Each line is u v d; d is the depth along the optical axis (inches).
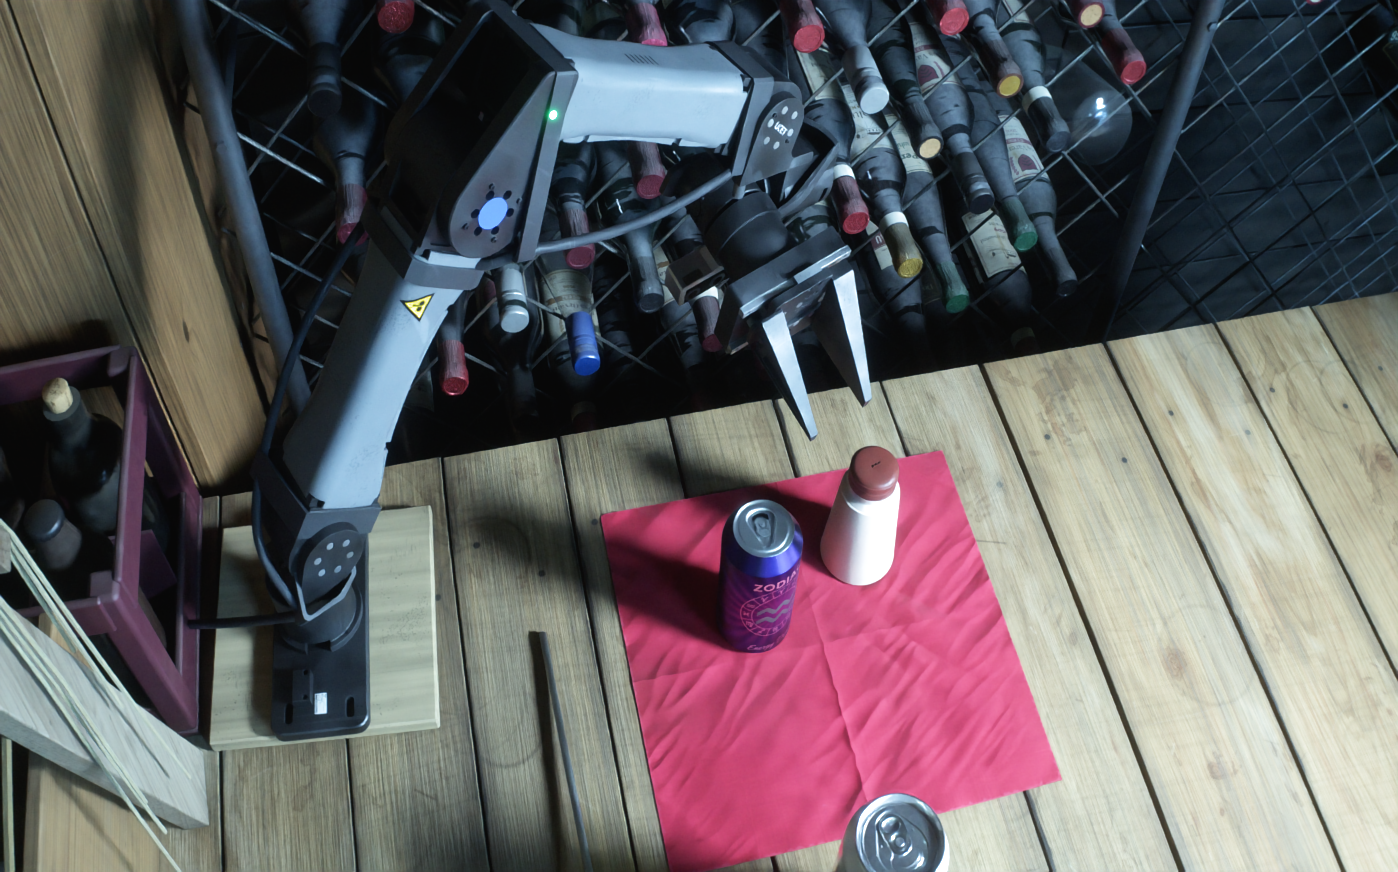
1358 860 33.97
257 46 50.01
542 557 39.40
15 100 29.40
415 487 40.74
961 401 43.69
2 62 28.51
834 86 51.07
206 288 44.51
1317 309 47.18
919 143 46.58
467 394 69.15
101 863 28.31
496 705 36.36
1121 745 36.19
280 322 47.70
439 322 31.57
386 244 29.68
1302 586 39.60
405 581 38.04
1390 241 79.47
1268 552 40.37
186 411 39.34
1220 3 46.66
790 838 34.29
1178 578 39.69
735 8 48.85
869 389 37.32
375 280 30.32
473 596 38.47
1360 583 39.71
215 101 39.65
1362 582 39.74
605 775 35.24
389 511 39.50
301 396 50.95
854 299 36.28
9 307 34.18
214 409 43.43
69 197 32.06
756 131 34.50
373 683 35.98
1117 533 40.66
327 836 33.71
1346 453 42.97
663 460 41.76
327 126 44.76
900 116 48.02
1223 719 36.72
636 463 41.65
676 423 42.67
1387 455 42.99
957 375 44.37
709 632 38.04
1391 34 51.36
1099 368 44.84
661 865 33.74
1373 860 33.96
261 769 34.75
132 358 33.85
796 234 54.47
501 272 49.21
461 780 34.94
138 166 36.53
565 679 36.96
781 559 34.25
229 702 35.33
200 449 40.80
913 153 57.05
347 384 31.11
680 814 34.60
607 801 34.78
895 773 35.52
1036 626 38.53
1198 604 39.12
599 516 40.38
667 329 58.58
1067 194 68.66
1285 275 79.36
